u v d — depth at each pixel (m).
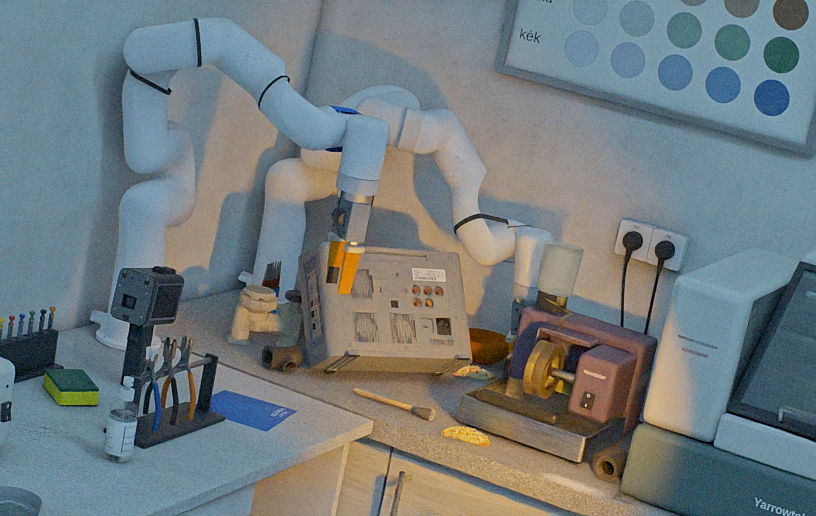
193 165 3.240
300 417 3.016
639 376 3.203
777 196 3.340
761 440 2.829
